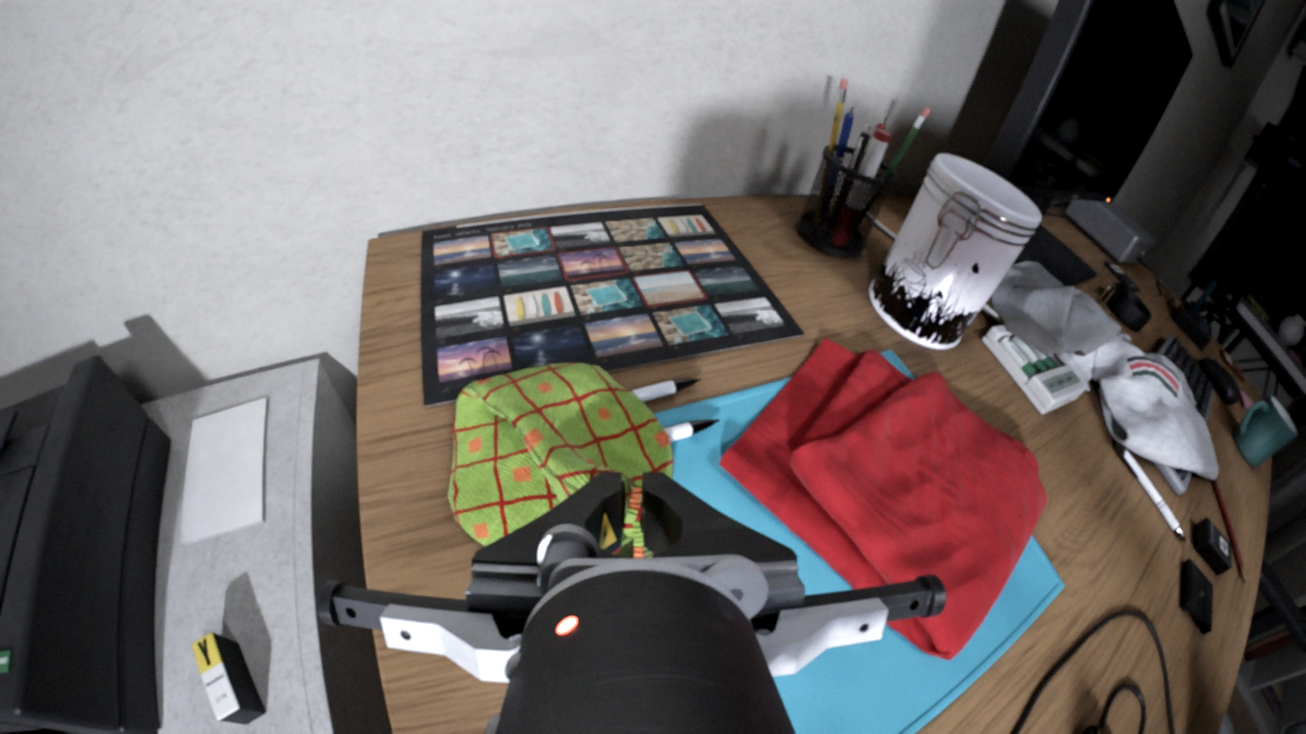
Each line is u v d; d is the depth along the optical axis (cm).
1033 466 30.2
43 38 11.4
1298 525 79.6
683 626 7.5
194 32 19.7
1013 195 33.0
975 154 67.2
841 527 25.9
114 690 15.5
